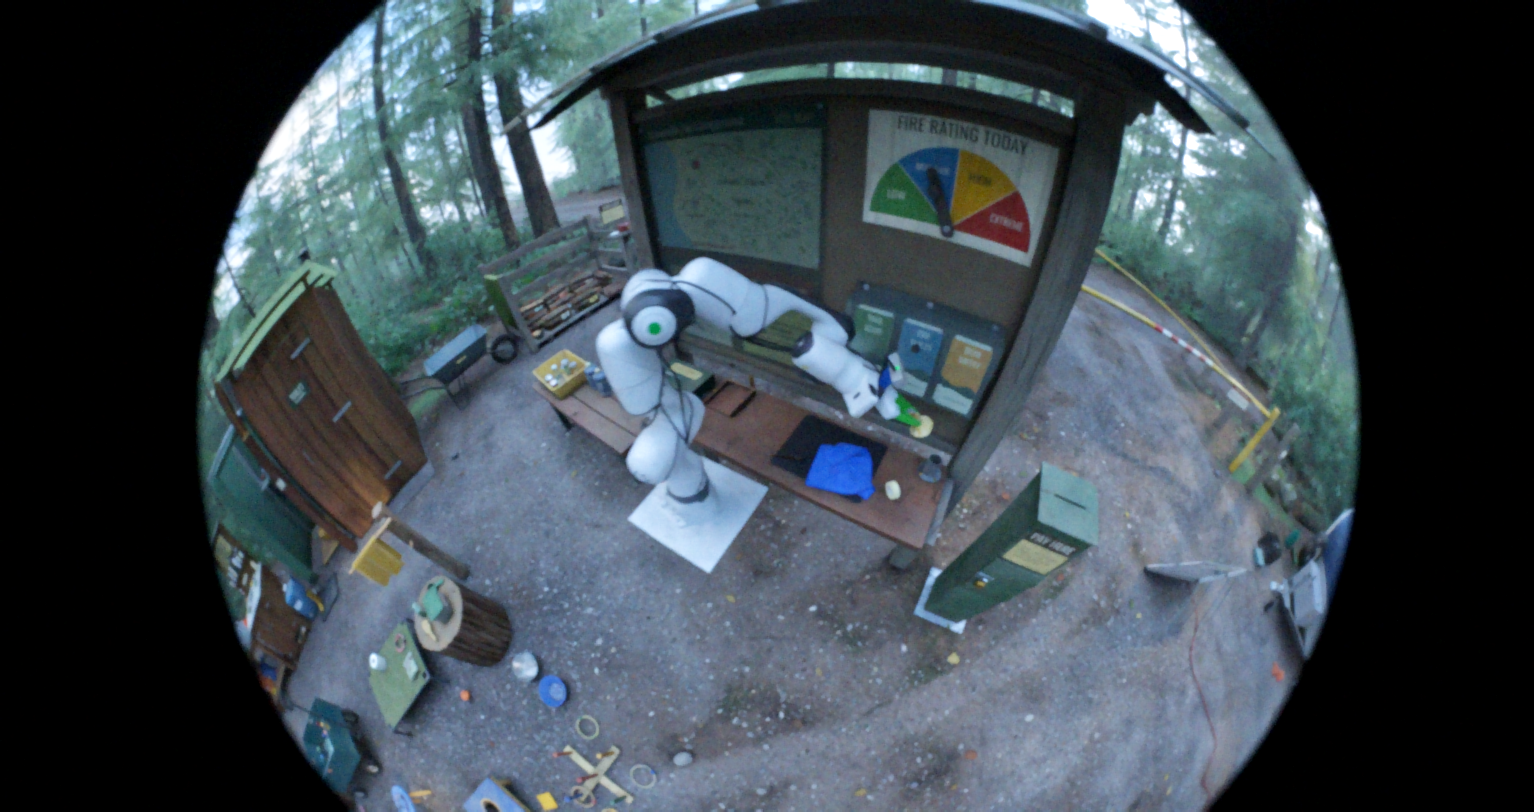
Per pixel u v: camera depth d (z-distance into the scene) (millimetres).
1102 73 195
